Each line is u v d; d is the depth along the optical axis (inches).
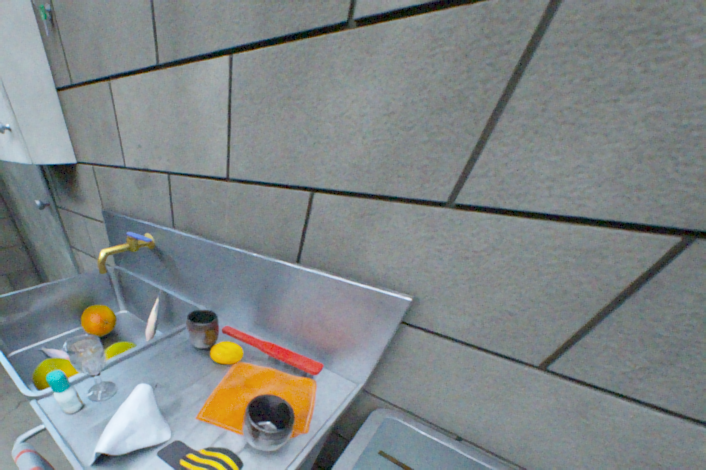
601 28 9.63
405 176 15.13
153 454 17.72
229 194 23.50
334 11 13.91
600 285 12.38
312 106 16.47
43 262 77.32
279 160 19.31
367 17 13.29
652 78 9.45
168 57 21.24
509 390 16.66
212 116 21.13
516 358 15.69
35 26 29.54
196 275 30.76
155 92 23.61
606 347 13.17
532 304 14.17
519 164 12.28
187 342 27.52
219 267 27.58
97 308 40.19
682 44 8.88
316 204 19.03
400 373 20.87
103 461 17.31
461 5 11.55
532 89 11.14
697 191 9.87
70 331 43.25
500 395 17.11
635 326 12.28
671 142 9.76
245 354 26.05
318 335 23.36
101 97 28.44
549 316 13.96
